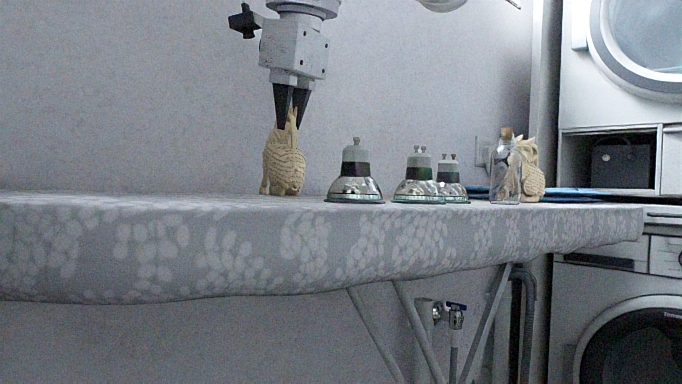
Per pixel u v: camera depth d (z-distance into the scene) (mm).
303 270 303
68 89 534
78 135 544
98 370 568
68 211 251
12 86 496
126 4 576
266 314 746
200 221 271
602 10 1122
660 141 1074
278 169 583
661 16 1494
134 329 598
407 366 1022
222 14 671
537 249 543
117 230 254
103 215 254
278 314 763
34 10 508
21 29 500
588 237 676
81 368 555
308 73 590
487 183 1249
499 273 867
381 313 952
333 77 832
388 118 945
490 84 1241
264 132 731
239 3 690
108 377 577
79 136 544
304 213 303
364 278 346
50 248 247
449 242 406
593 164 1243
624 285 1128
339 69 842
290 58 544
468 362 794
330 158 834
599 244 729
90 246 250
